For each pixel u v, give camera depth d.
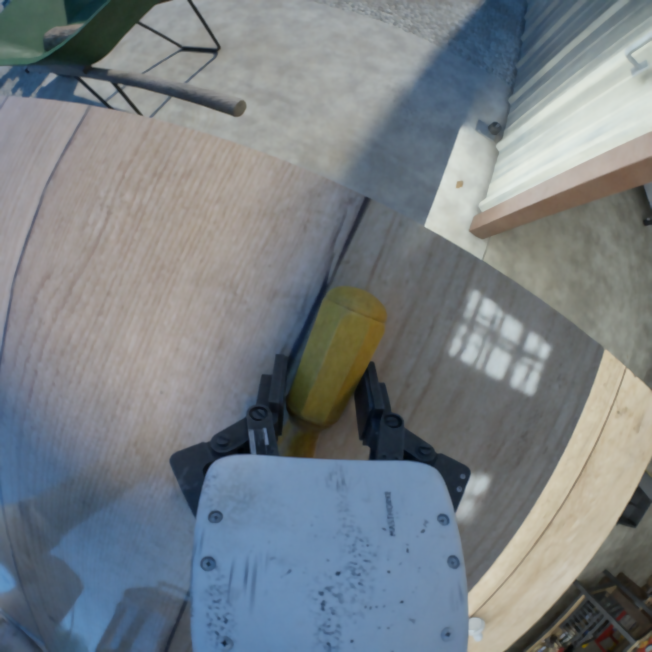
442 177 1.065
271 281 0.198
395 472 0.118
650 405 0.235
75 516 0.197
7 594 0.190
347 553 0.085
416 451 0.142
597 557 1.315
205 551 0.080
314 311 0.201
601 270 1.145
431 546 0.090
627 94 0.350
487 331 0.211
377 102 1.029
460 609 0.069
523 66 0.967
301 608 0.067
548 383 0.218
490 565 0.229
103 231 0.187
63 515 0.195
